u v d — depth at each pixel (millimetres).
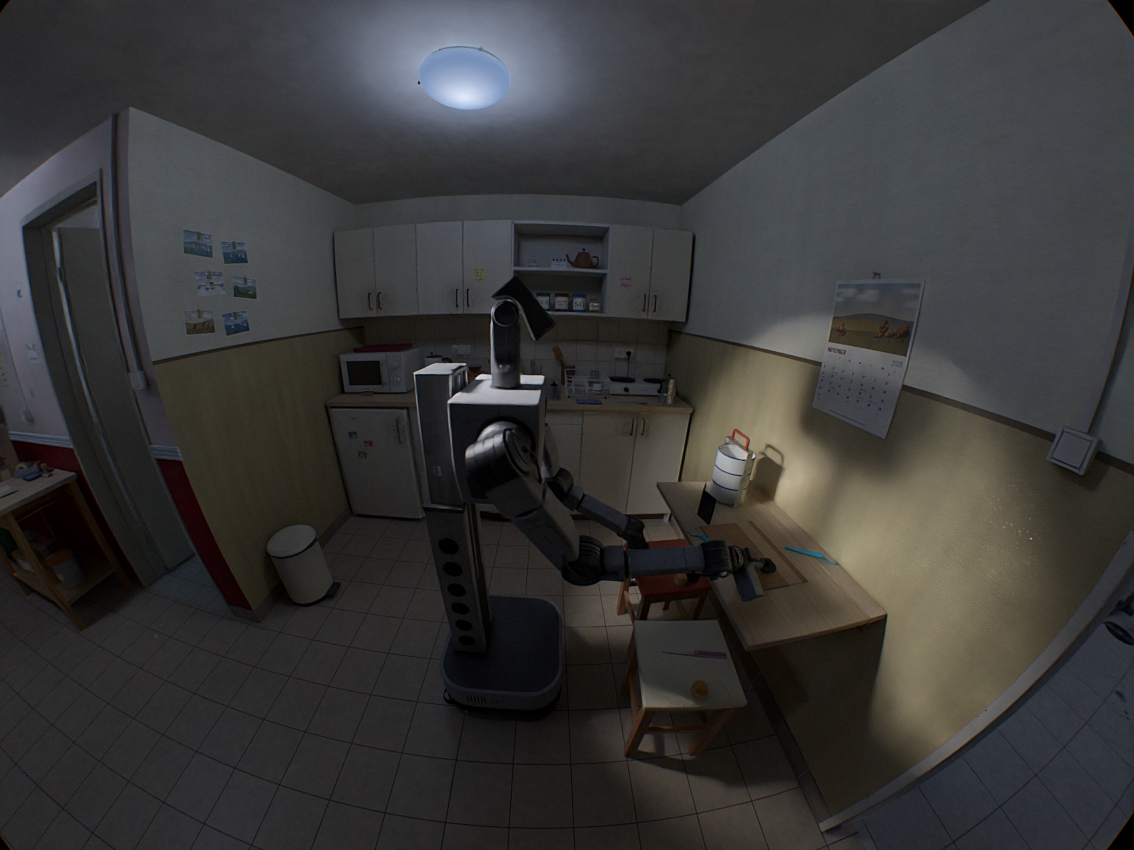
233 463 1159
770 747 841
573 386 2042
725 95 803
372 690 1037
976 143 340
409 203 1945
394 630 1324
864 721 578
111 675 704
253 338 1249
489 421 648
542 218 2020
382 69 700
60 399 789
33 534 1098
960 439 478
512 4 515
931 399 549
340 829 573
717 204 1515
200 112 636
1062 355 274
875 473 706
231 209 997
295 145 1030
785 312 1083
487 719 994
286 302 1443
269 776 649
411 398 1902
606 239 1914
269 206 1204
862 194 670
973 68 280
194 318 925
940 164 432
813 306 935
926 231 511
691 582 1143
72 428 851
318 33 504
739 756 833
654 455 2011
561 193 1936
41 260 616
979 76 277
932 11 272
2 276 545
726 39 566
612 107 966
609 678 1173
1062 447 267
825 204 815
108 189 547
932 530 527
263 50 498
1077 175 187
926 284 536
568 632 1393
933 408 544
